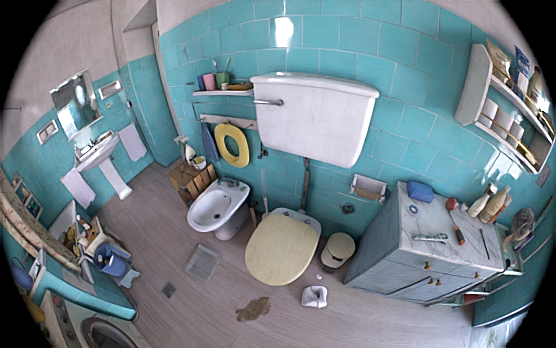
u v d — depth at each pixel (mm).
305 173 903
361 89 413
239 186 1305
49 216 642
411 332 589
